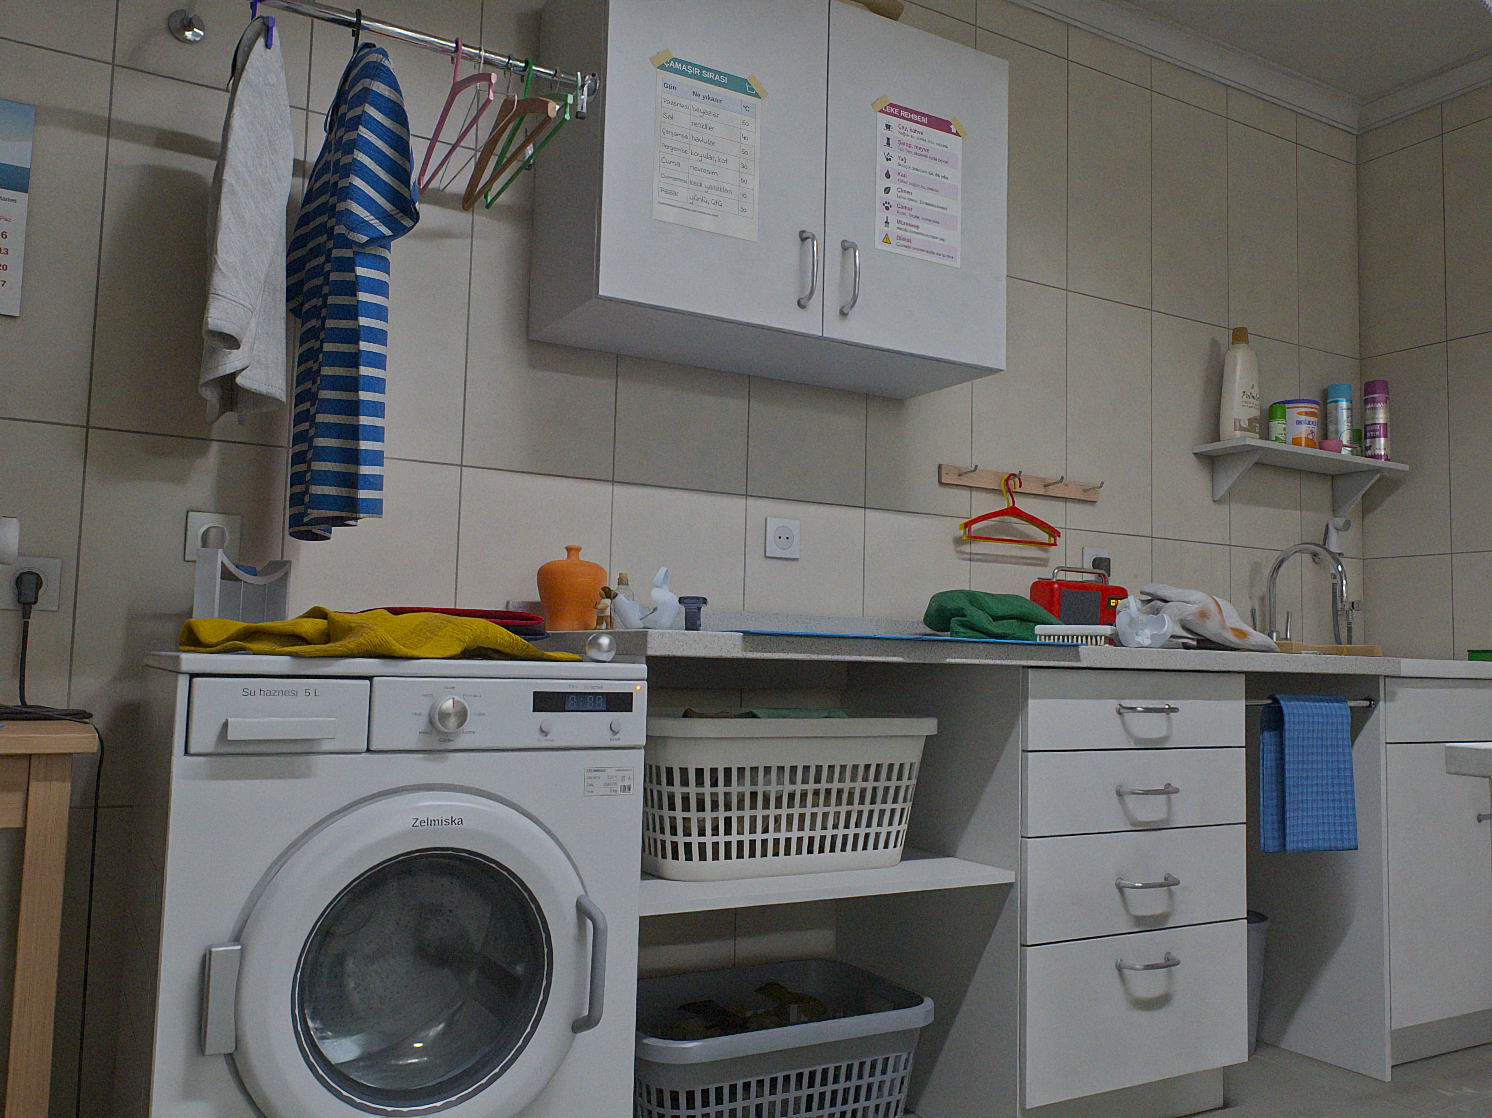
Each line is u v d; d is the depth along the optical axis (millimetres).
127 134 1995
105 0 1990
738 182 2180
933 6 2886
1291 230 3522
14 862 1858
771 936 2517
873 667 2540
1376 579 3561
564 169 2205
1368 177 3664
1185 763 2329
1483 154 3368
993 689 2216
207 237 1947
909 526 2760
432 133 2254
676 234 2111
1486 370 3324
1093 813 2200
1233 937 2368
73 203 1950
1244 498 3348
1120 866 2227
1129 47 3213
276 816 1441
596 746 1647
